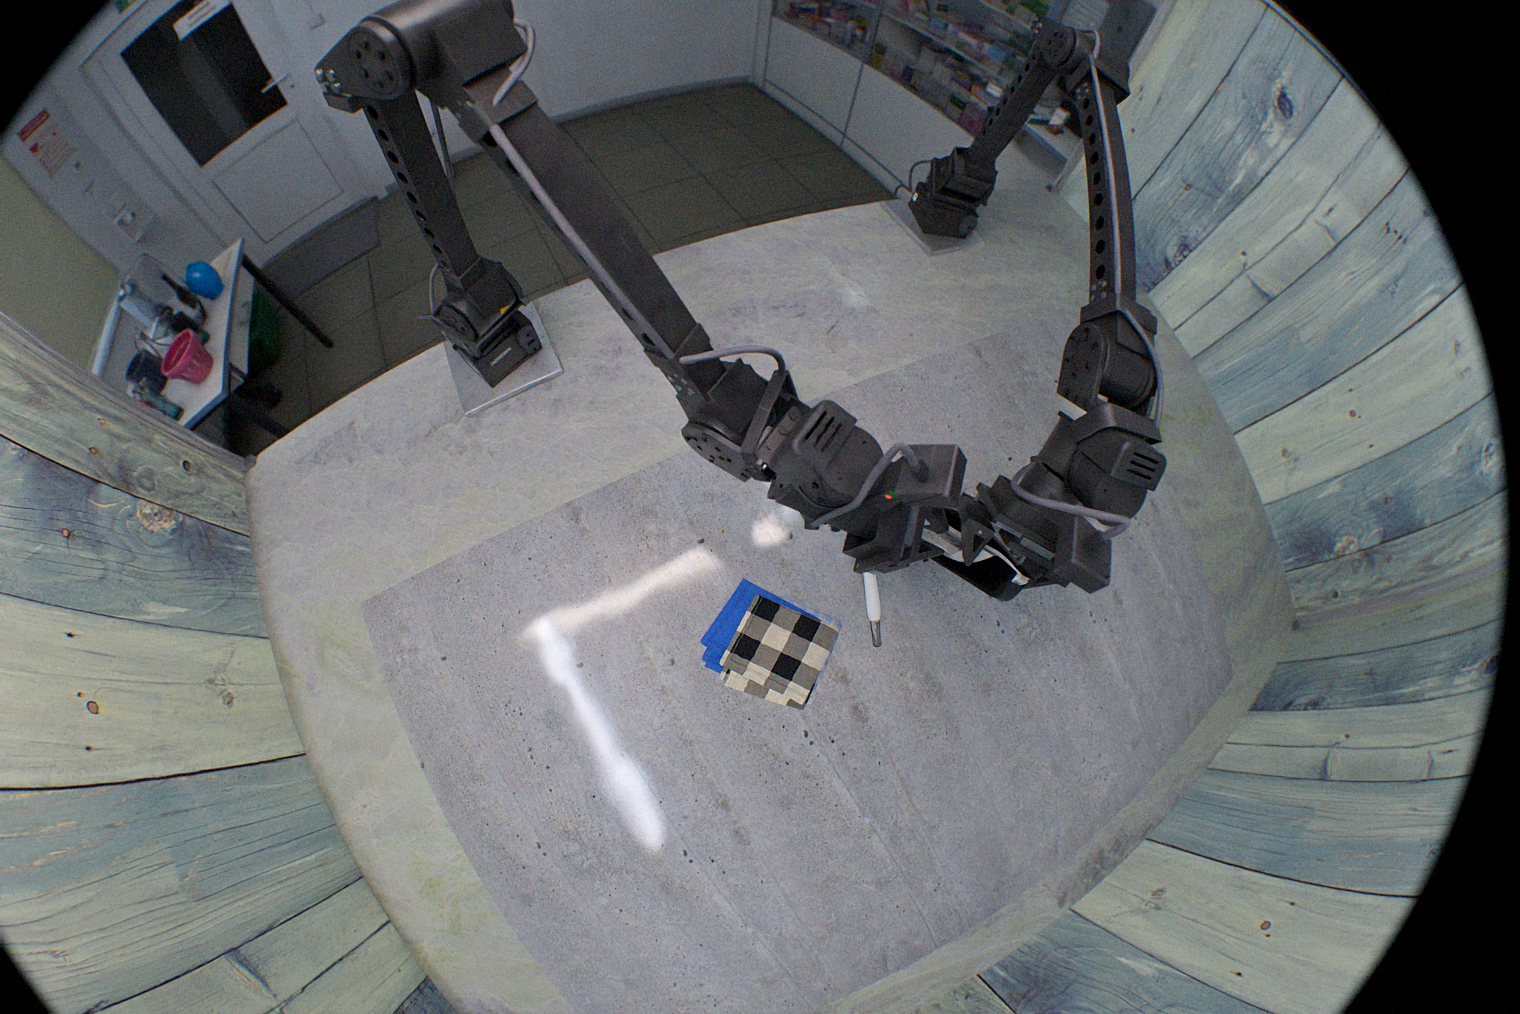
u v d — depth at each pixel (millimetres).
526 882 529
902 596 618
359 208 1968
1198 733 559
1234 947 180
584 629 607
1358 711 250
